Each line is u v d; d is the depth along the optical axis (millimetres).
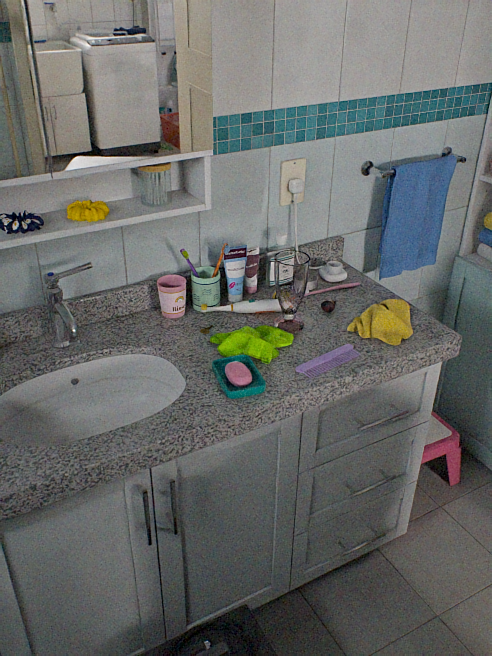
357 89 1659
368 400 1541
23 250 1422
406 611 1844
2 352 1458
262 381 1344
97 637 1454
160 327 1556
